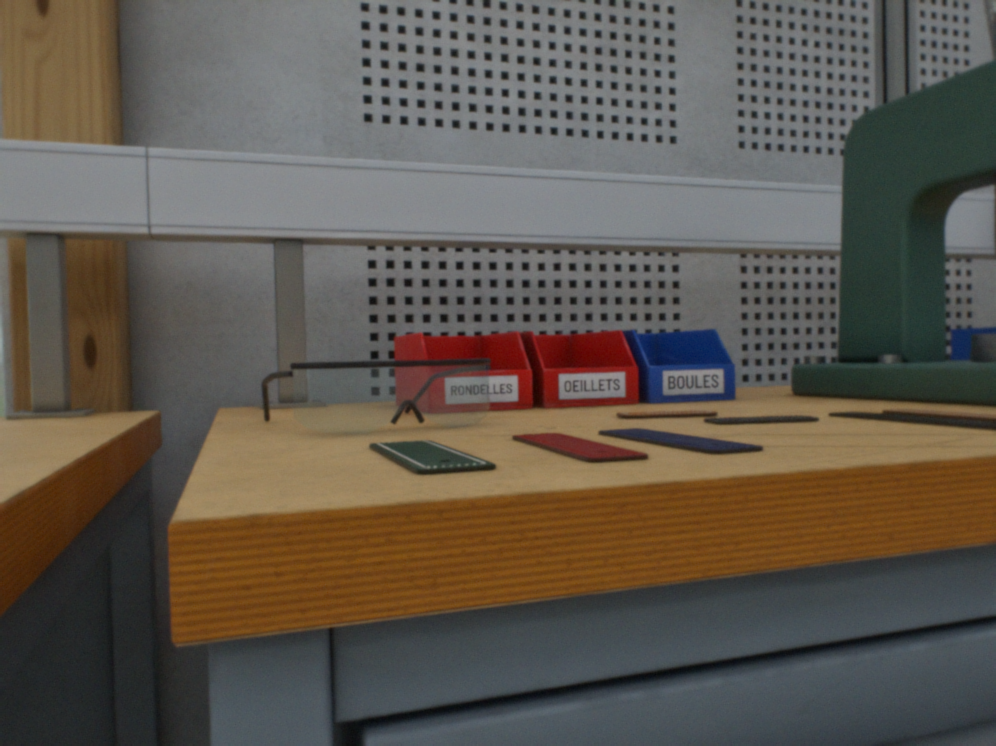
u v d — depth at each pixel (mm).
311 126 1056
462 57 1119
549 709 299
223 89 1021
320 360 1064
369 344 1084
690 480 305
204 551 249
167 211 817
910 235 779
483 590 278
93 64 888
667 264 1226
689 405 744
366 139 1079
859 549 329
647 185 990
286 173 854
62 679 818
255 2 1031
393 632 284
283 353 863
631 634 314
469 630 293
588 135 1183
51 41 875
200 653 1022
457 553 275
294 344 867
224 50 1020
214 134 1018
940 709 357
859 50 1334
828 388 811
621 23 1196
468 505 276
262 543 255
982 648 365
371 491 294
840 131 1325
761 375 1284
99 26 889
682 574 303
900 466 336
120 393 904
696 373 797
